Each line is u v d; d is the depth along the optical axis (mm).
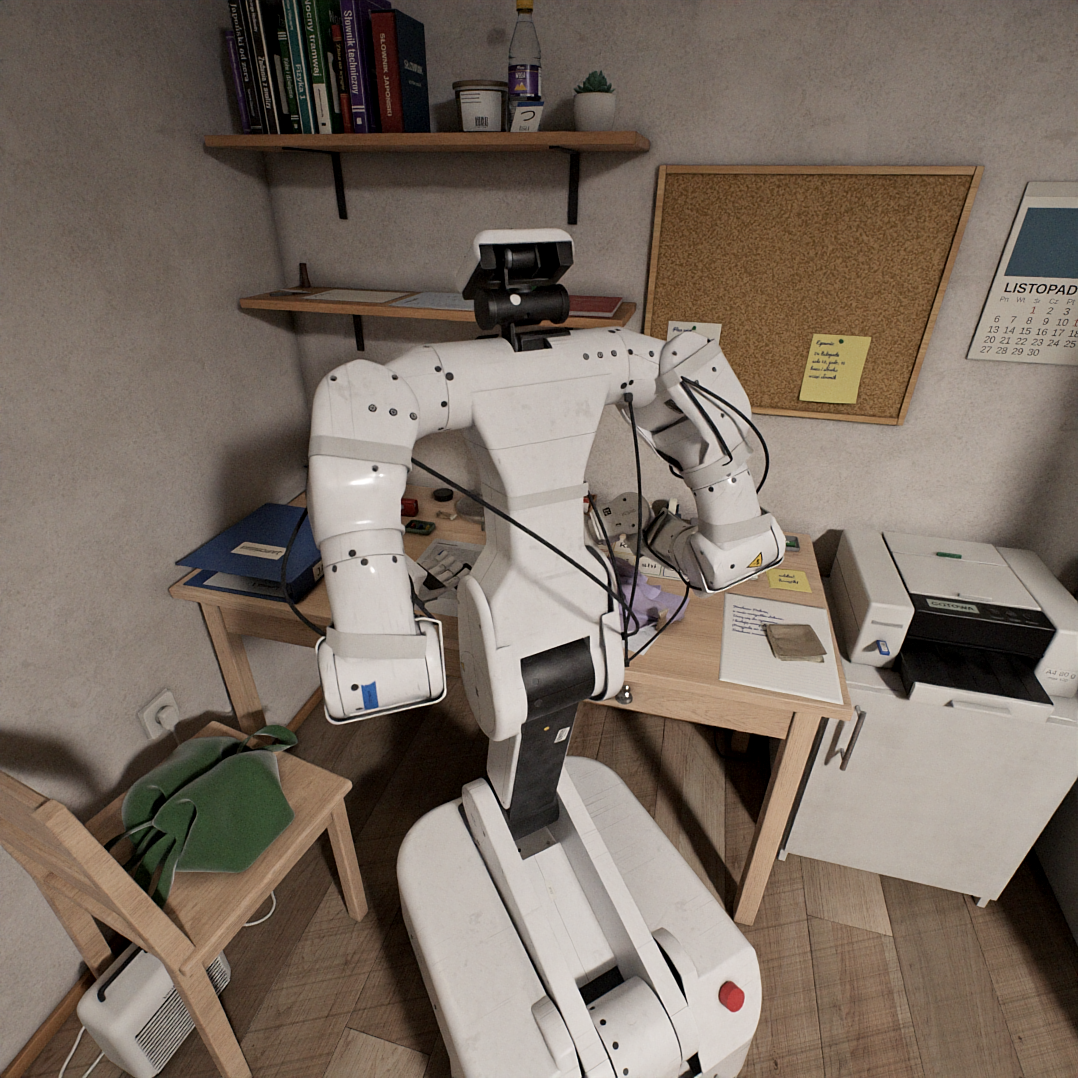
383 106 1217
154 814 1148
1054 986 1358
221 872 1098
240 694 1535
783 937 1442
